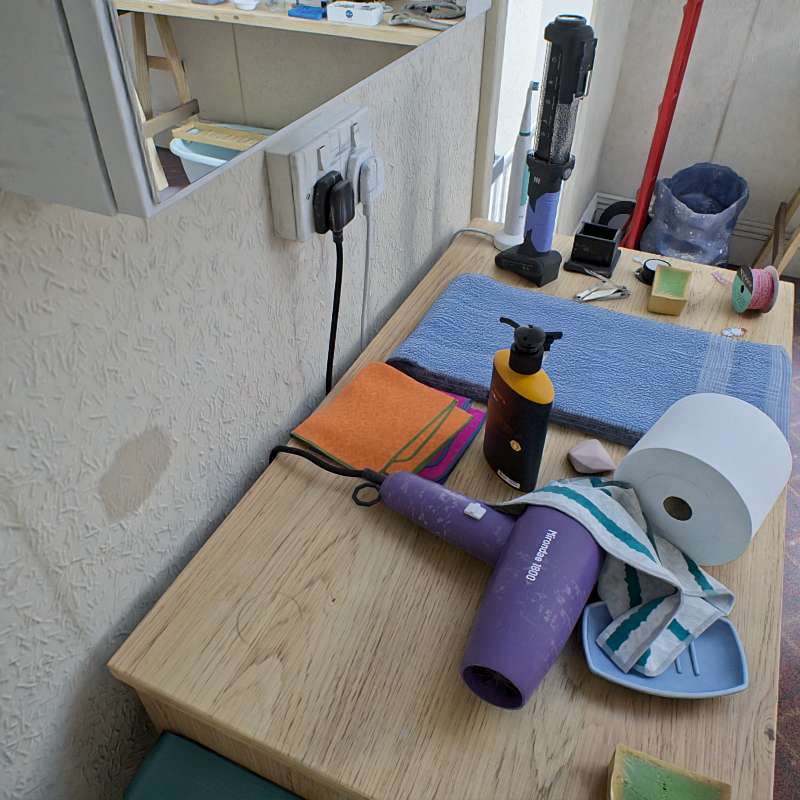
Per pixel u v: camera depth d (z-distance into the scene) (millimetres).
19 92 259
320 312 817
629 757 482
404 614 602
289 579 628
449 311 907
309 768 506
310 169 638
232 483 739
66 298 463
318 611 604
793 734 1322
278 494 705
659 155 2424
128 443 563
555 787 496
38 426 471
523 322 906
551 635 517
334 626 593
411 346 844
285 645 579
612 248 1011
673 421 625
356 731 525
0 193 396
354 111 704
